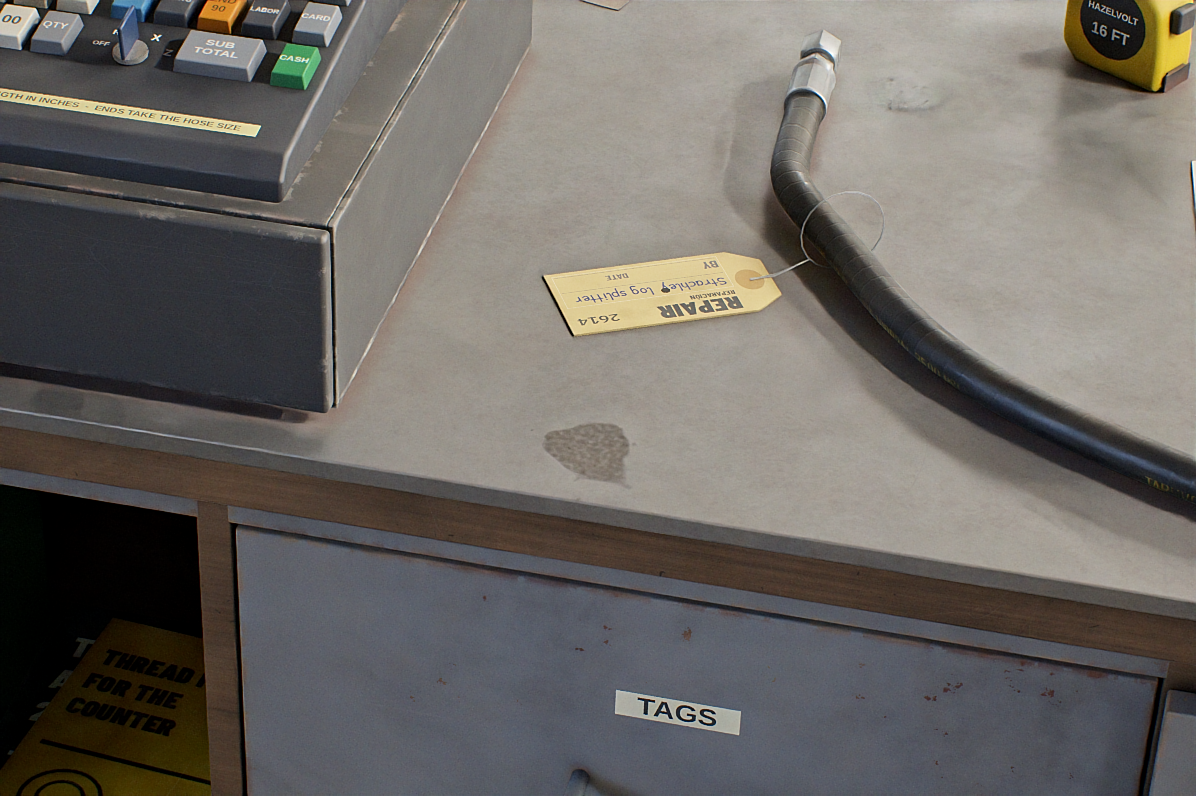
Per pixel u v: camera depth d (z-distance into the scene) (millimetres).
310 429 1512
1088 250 1679
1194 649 1436
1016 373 1574
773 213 1701
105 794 1880
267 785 1660
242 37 1530
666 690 1557
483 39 1716
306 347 1488
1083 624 1443
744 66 1845
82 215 1474
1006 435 1527
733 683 1545
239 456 1502
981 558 1441
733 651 1533
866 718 1537
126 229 1473
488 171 1730
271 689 1620
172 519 2194
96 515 2195
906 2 1923
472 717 1598
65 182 1485
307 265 1460
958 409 1545
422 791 1636
